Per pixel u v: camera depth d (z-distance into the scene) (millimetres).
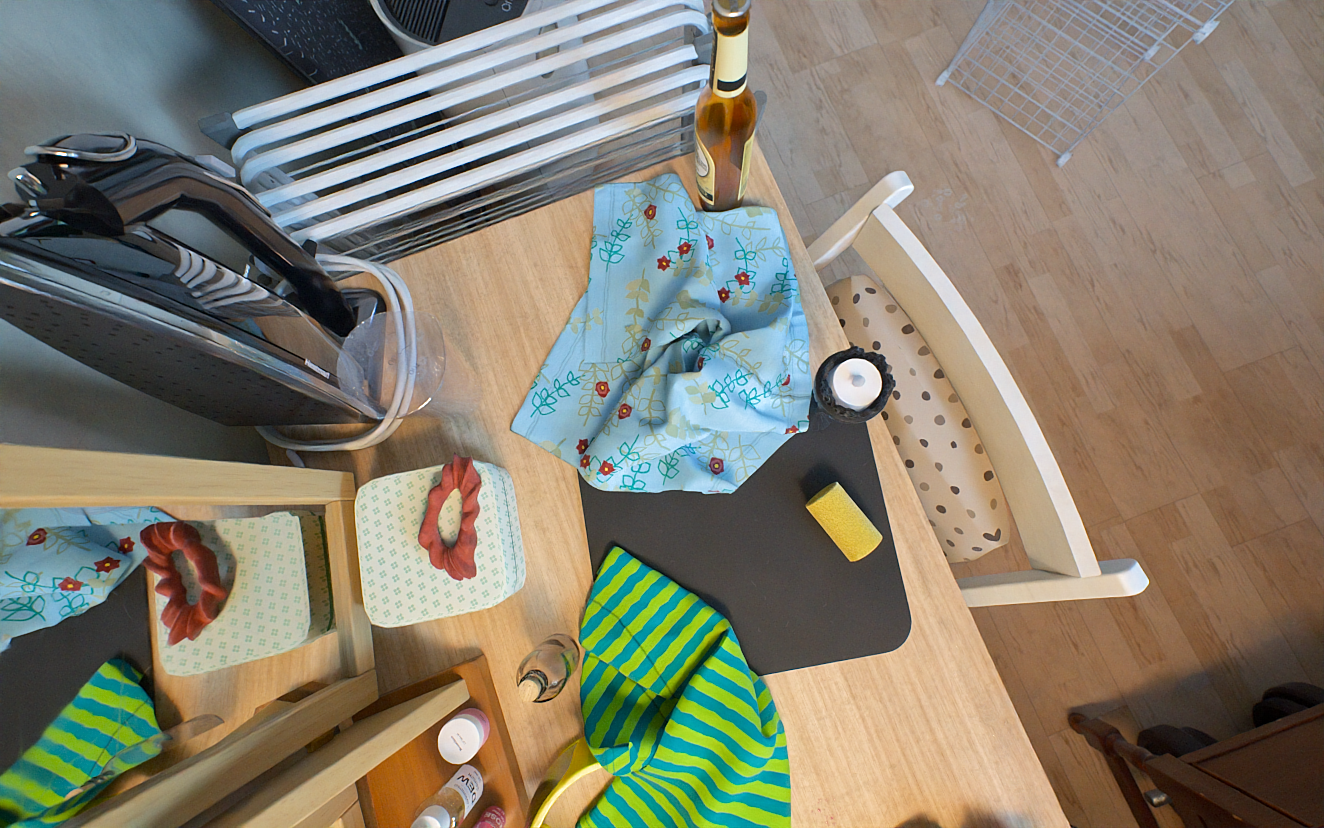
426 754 477
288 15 682
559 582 517
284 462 540
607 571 504
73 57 544
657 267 550
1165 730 1096
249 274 664
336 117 559
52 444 389
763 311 535
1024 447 530
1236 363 1298
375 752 382
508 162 545
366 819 489
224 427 537
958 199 1377
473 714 470
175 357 373
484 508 470
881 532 514
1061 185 1377
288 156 555
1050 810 479
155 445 461
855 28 1459
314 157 965
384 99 559
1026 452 530
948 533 595
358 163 540
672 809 472
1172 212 1360
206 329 370
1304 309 1315
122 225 341
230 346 383
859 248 628
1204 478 1258
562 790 423
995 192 1378
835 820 481
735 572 511
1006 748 487
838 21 1464
